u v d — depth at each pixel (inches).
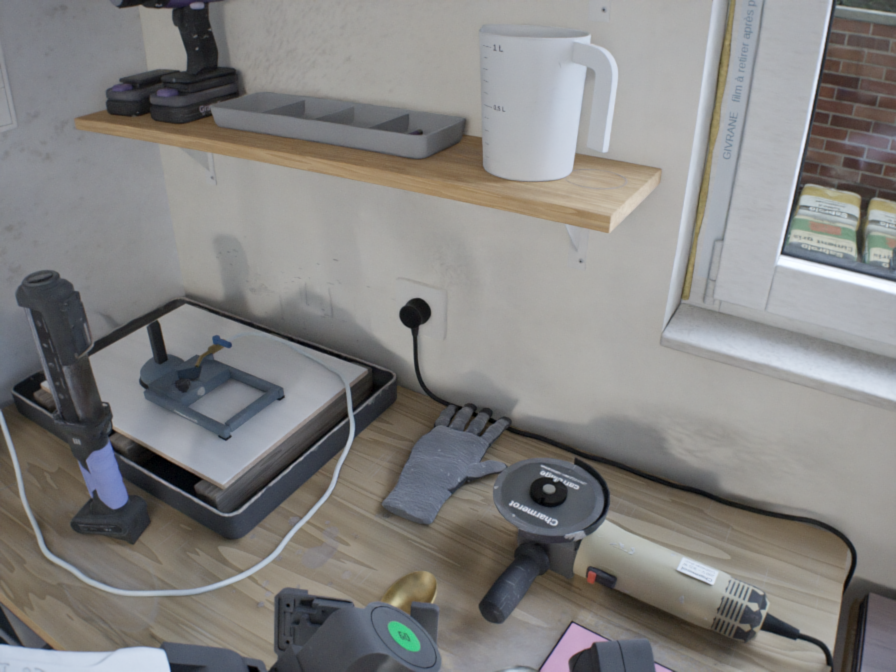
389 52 34.74
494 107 27.17
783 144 29.61
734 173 32.21
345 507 34.55
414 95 35.14
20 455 37.01
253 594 29.68
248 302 49.23
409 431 39.89
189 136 34.56
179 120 36.59
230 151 33.47
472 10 31.54
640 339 34.71
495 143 27.93
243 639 27.63
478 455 36.85
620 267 33.57
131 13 41.94
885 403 29.07
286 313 47.60
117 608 28.58
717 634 27.94
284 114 35.93
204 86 37.32
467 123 34.34
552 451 38.48
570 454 38.26
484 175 28.85
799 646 27.19
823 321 32.06
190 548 31.83
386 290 41.97
